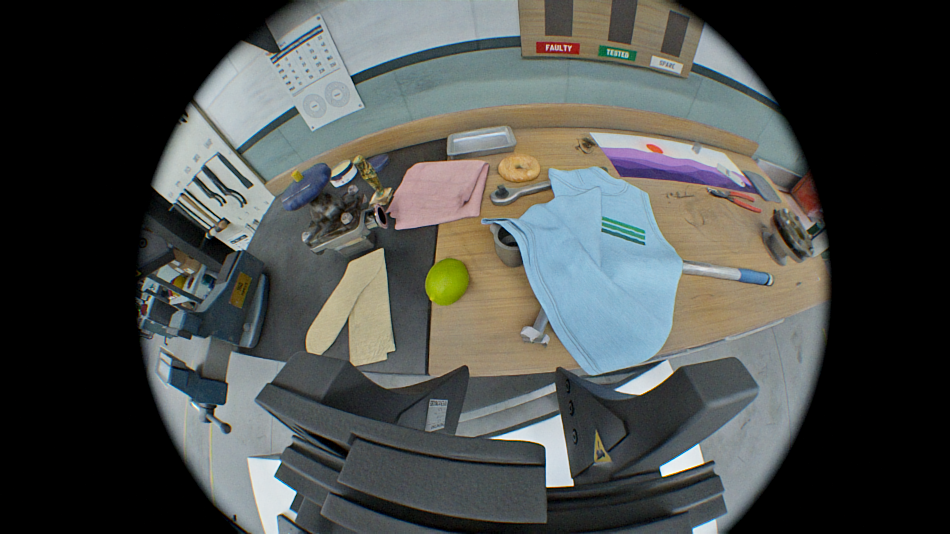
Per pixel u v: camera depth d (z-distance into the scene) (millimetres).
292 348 331
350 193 329
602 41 291
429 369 291
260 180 565
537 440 261
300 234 474
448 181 428
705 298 268
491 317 311
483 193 422
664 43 244
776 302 226
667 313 269
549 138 493
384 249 394
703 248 305
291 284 401
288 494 231
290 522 196
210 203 558
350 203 324
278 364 1282
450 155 467
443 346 301
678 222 337
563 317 289
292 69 290
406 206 415
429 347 307
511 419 997
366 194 487
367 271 366
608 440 55
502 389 1070
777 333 817
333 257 410
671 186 380
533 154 465
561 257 330
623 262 296
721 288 268
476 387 1091
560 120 497
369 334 318
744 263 275
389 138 531
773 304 227
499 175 442
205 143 330
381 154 548
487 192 422
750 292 250
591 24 258
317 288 382
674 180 385
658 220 344
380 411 50
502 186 372
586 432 74
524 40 319
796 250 199
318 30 227
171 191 392
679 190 372
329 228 305
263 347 341
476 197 392
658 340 254
